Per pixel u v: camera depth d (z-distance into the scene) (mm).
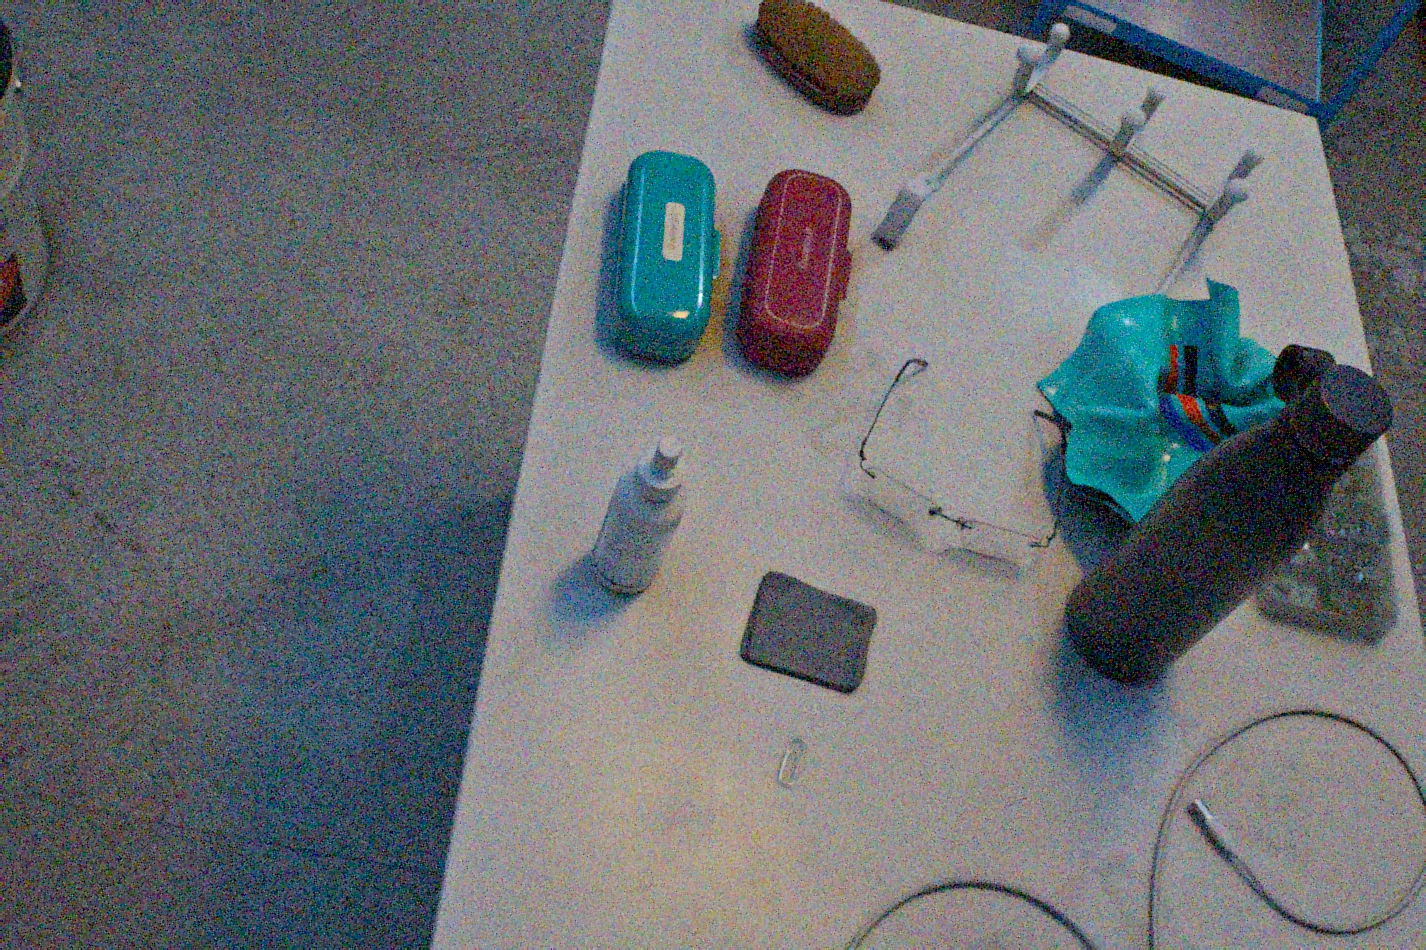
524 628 887
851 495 993
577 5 2524
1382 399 757
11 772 1626
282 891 1626
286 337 2027
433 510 1933
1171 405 1065
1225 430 1048
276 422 1951
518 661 875
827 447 1010
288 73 2294
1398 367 2495
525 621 890
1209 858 902
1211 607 865
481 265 2170
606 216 1079
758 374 1031
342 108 2278
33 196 1886
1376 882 918
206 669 1746
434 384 2039
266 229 2120
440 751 1758
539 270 2188
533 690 867
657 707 878
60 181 2086
